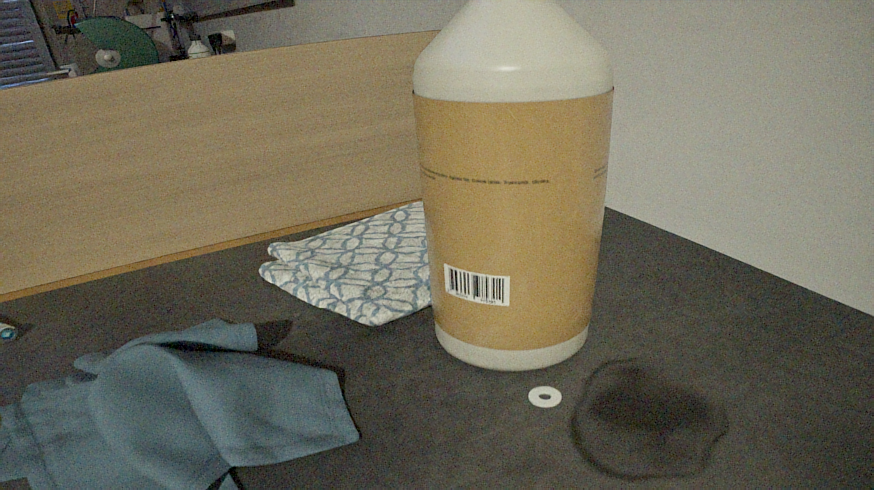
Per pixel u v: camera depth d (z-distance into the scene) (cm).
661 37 38.7
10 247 42.9
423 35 48.5
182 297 40.9
